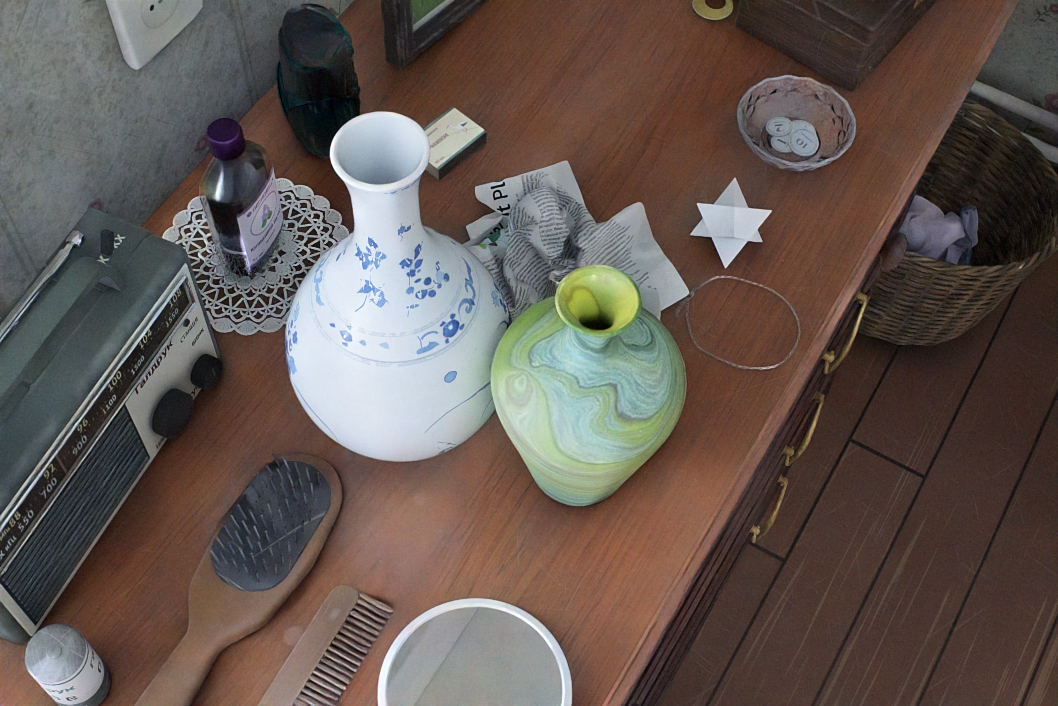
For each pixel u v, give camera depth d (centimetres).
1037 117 199.0
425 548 84.7
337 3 122.7
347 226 97.6
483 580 83.7
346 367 76.0
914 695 169.5
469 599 81.9
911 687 170.0
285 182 99.3
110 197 105.3
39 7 88.1
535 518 86.0
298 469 85.0
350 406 77.3
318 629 81.3
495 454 88.3
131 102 102.0
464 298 76.6
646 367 74.7
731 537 128.1
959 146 192.9
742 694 169.0
